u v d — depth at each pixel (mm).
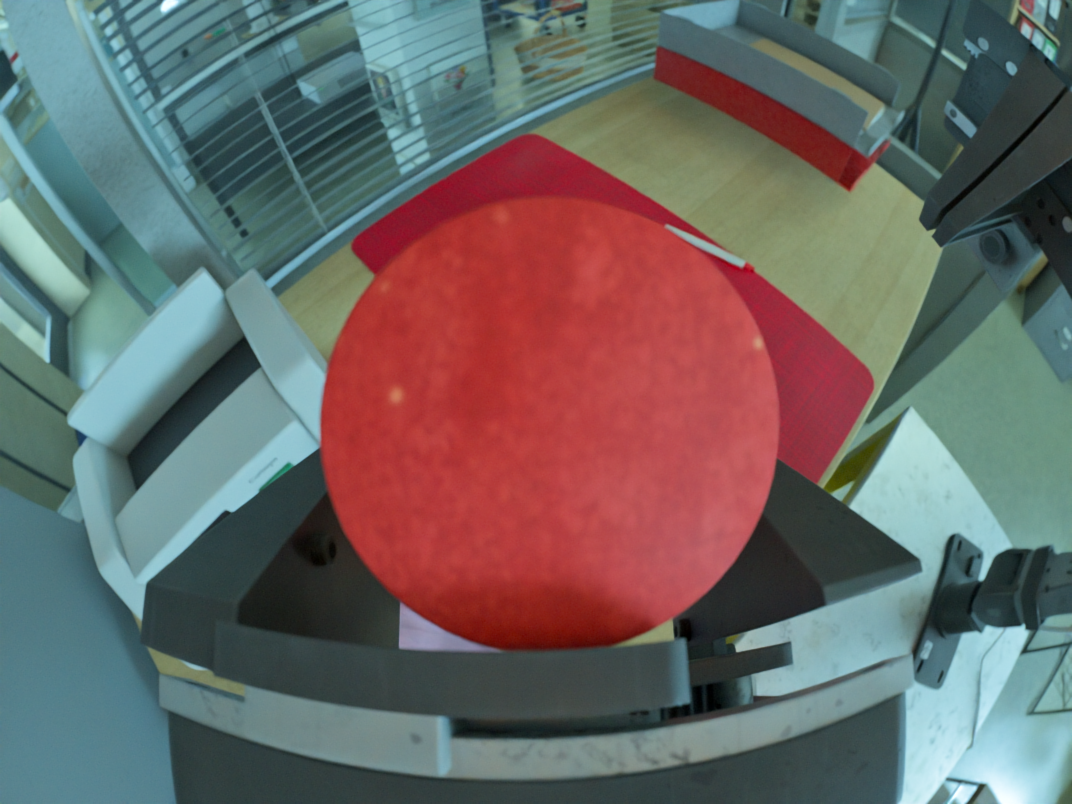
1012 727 689
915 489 428
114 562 248
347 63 1994
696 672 60
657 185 582
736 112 545
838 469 626
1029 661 809
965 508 407
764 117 515
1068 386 1294
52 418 1101
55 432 1086
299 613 63
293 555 64
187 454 292
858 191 582
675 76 574
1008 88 58
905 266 516
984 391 1347
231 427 299
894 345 463
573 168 601
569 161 608
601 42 2543
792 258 522
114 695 293
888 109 495
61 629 277
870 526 58
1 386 805
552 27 2702
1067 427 1204
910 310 484
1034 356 1392
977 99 88
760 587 64
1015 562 252
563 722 51
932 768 265
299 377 306
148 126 1935
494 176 602
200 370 373
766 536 64
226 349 385
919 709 312
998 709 769
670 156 611
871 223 551
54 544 355
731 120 657
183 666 349
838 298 494
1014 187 67
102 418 301
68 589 335
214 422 302
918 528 408
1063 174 61
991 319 1495
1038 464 1169
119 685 315
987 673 303
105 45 2717
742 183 583
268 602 54
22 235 1272
